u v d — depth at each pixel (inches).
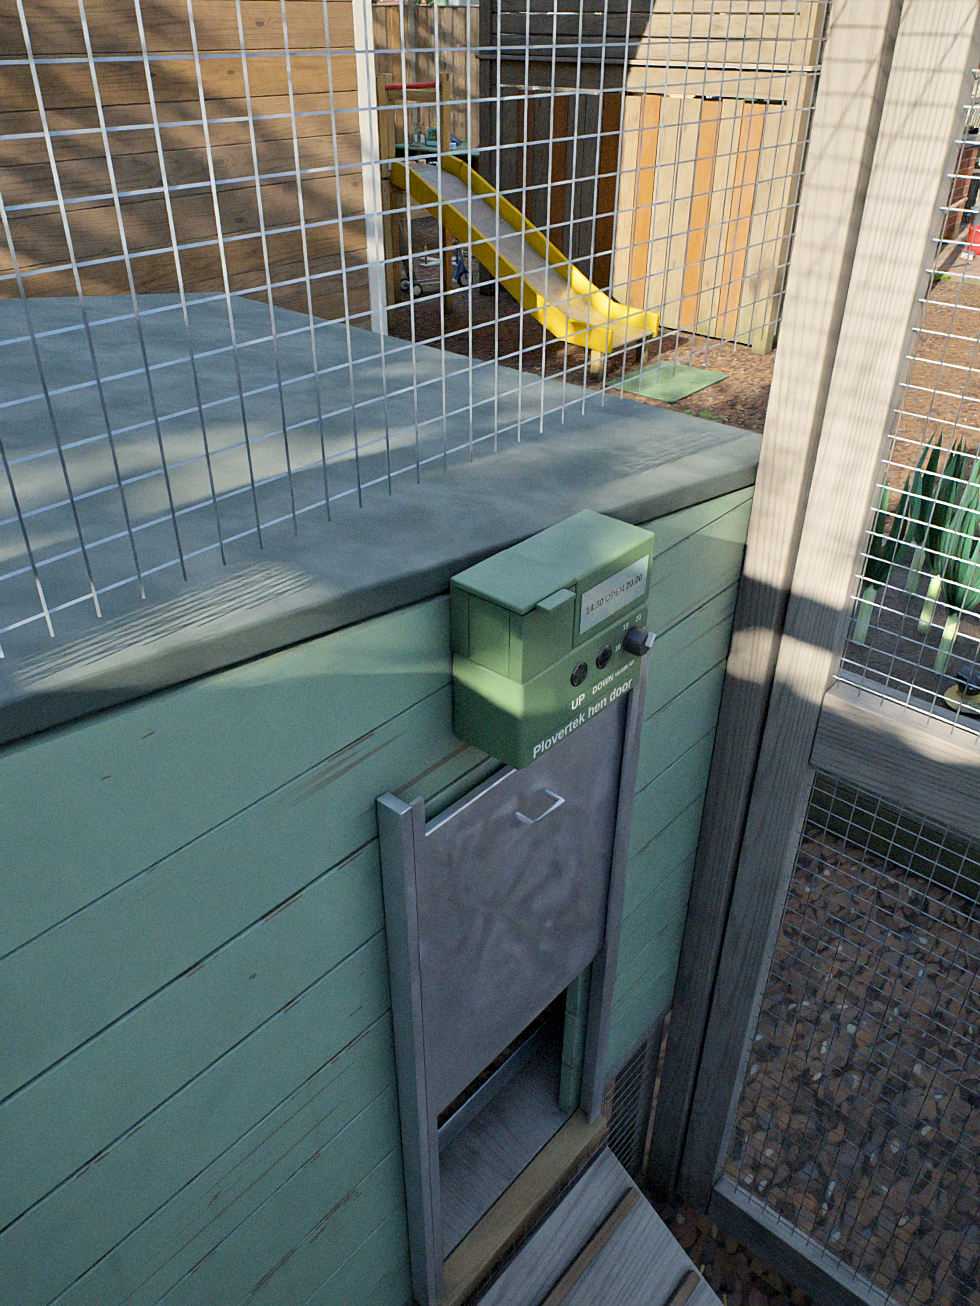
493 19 248.49
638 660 32.32
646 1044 60.30
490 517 31.11
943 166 32.02
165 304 60.77
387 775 28.91
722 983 55.12
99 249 132.10
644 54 226.62
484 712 29.00
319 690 25.38
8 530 26.42
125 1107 25.56
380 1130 36.54
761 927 51.33
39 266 127.08
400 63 416.92
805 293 36.12
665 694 41.66
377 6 398.83
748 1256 64.81
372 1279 40.72
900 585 107.68
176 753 22.53
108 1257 27.29
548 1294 45.40
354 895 29.85
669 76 224.85
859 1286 58.87
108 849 22.05
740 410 203.38
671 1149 64.45
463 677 29.00
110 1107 25.13
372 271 168.11
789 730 45.04
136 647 21.30
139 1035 24.98
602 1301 46.58
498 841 33.89
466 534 29.53
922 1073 76.07
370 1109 35.40
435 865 31.37
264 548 27.02
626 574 29.58
